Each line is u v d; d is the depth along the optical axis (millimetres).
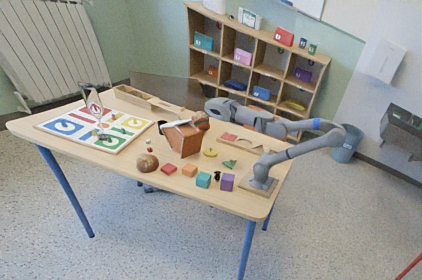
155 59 2534
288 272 1872
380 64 2188
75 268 1350
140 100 1229
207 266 1681
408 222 2749
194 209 1898
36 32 1627
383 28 2056
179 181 1051
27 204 1449
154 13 2233
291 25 2150
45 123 963
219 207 1062
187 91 2028
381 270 2197
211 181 1112
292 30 2180
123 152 1038
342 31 2126
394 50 2075
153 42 2412
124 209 1686
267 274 1804
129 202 1732
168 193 1898
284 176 1296
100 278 1378
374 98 2567
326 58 2240
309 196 2418
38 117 984
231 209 1062
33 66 1654
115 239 1543
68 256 1370
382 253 2320
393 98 2525
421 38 2059
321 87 2573
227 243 1832
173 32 2321
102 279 1380
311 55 2129
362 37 2136
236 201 1093
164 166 1042
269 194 1167
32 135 922
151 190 1848
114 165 981
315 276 1931
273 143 1443
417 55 2164
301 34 2195
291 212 2218
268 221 1937
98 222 1560
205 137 1281
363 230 2405
